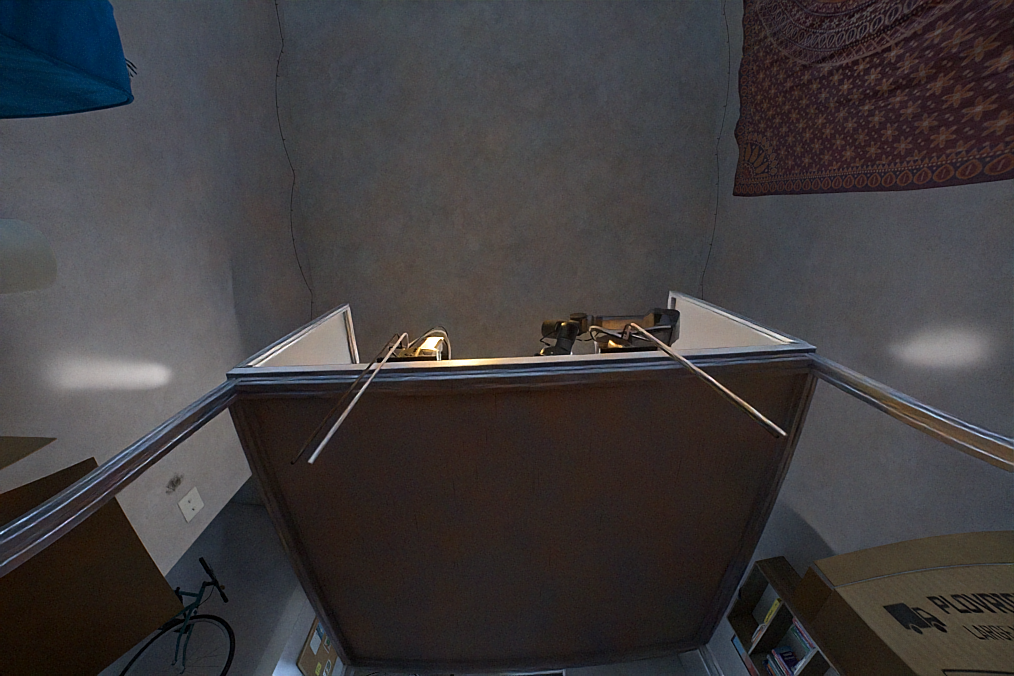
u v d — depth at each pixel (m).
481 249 2.475
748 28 1.716
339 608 0.883
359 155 2.244
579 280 2.561
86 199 0.896
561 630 0.929
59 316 0.829
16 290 0.635
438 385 0.619
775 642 2.232
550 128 2.212
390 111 2.156
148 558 0.595
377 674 3.228
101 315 0.963
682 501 0.762
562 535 0.786
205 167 1.424
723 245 2.251
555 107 2.167
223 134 1.521
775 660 2.062
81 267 0.892
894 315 1.128
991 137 0.826
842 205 1.329
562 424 0.681
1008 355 0.809
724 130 2.111
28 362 0.750
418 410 0.665
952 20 0.893
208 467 1.432
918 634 0.493
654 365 0.628
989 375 0.845
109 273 0.990
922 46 0.954
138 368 1.106
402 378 0.613
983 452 0.337
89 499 0.328
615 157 2.276
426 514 0.756
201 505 1.356
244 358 1.744
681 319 1.200
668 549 0.818
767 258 1.847
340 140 2.206
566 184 2.335
